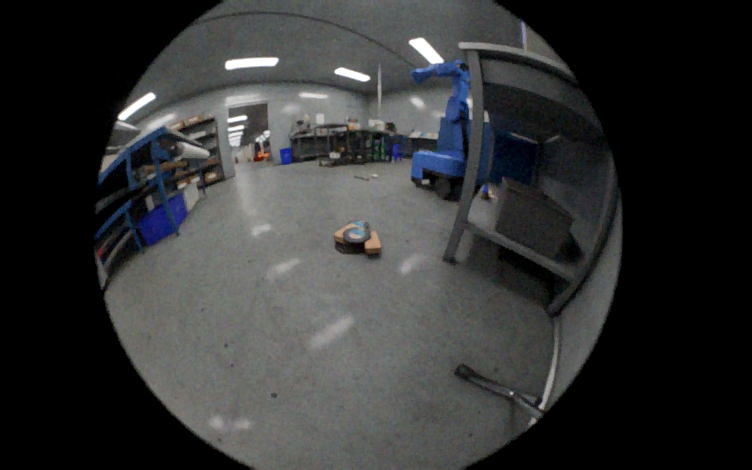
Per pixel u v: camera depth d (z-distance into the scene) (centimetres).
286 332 34.2
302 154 477.0
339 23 102.4
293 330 35.0
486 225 46.6
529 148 87.0
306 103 400.4
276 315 38.5
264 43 111.7
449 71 59.7
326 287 49.5
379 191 141.0
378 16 83.3
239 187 196.8
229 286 45.1
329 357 29.3
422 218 93.0
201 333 25.4
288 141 420.4
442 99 353.5
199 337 23.9
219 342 25.7
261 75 234.9
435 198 127.2
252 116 604.4
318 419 14.7
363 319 39.3
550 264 23.8
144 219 47.4
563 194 36.8
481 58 18.5
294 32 107.3
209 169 284.6
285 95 342.9
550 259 25.5
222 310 35.6
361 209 105.0
